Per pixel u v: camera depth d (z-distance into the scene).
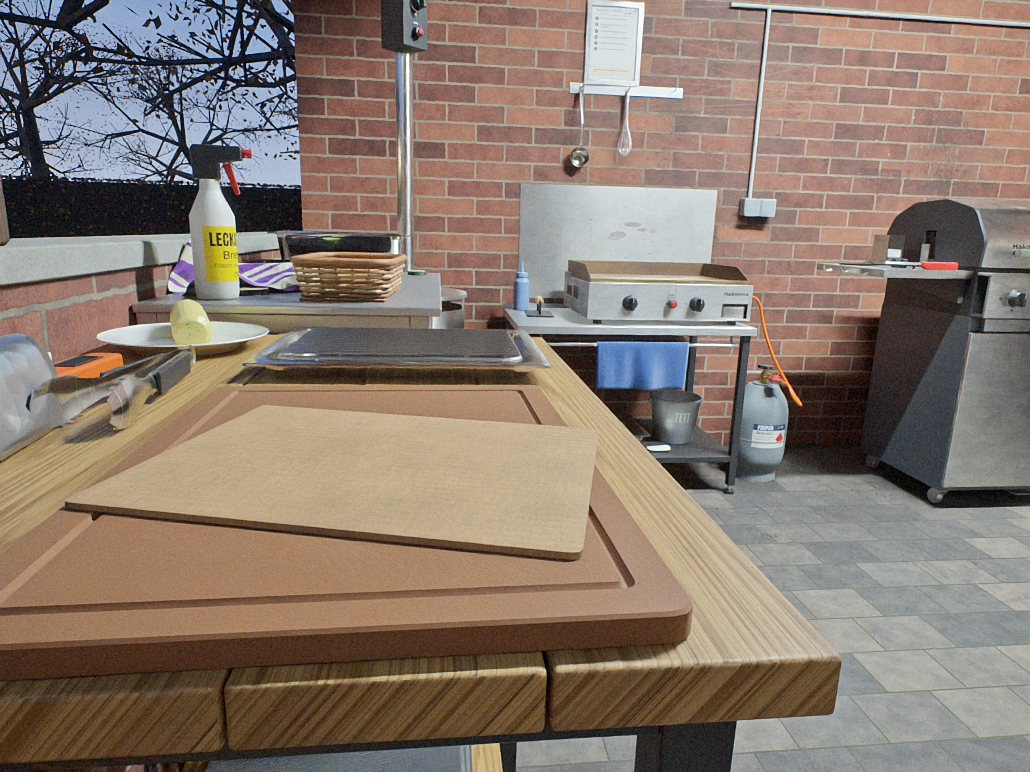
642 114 2.920
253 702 0.241
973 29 2.993
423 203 2.905
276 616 0.256
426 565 0.298
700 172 3.006
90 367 0.677
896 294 2.827
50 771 0.794
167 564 0.293
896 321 2.826
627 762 1.322
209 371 0.738
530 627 0.259
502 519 0.339
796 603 1.913
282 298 1.109
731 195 3.046
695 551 0.351
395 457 0.425
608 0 2.788
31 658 0.236
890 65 2.989
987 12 2.982
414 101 2.806
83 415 0.553
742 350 2.573
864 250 3.177
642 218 3.022
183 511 0.338
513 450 0.445
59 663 0.238
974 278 2.416
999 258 2.377
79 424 0.537
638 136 2.940
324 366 0.697
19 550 0.301
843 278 3.198
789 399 3.313
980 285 2.416
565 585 0.286
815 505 2.618
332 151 2.816
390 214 2.901
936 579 2.071
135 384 0.540
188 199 14.698
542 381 0.735
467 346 0.798
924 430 2.663
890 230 2.842
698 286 2.520
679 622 0.268
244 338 0.889
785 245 3.128
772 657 0.264
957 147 3.110
